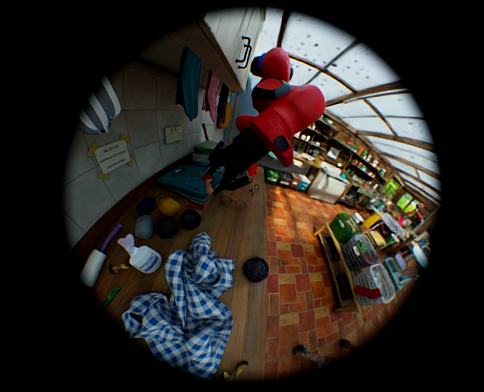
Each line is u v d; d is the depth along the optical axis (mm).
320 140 2161
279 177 2440
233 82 379
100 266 95
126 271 139
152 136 321
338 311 568
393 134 833
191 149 688
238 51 204
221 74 295
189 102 209
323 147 2257
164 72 200
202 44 106
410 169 1147
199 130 699
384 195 2647
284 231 1520
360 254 688
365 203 2728
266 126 162
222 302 178
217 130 1077
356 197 2852
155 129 321
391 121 644
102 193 162
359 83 516
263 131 166
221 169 664
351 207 2899
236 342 107
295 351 317
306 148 2354
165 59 134
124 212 255
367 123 1183
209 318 130
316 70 696
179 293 123
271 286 871
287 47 488
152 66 140
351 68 397
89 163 104
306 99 135
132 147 244
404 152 923
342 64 415
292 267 1077
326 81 816
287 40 394
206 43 105
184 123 500
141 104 201
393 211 2713
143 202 277
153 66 144
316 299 761
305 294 814
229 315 145
